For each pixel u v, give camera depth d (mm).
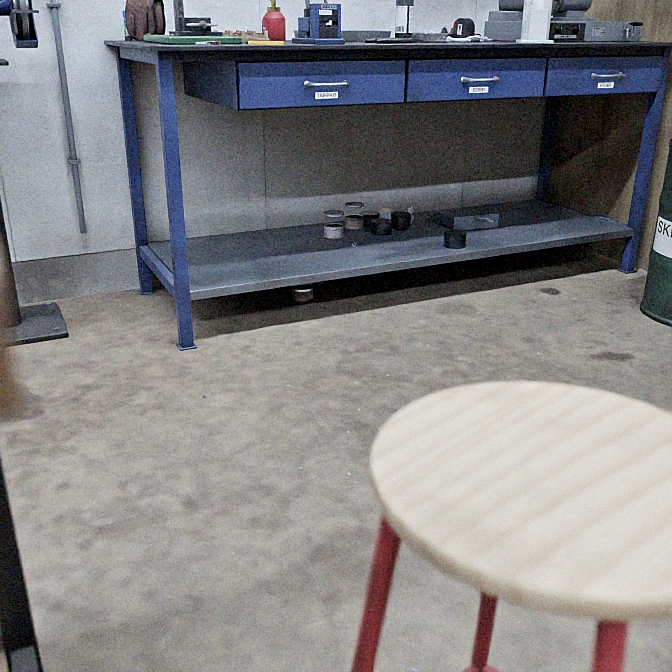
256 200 2991
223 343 2416
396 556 647
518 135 3434
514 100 3356
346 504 1611
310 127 2980
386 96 2346
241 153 2895
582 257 3335
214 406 2019
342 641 1254
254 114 2862
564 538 532
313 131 2992
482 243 2836
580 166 3403
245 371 2223
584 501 573
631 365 2278
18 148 2548
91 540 1494
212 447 1824
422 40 2427
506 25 2780
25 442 1841
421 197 3325
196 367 2247
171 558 1445
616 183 3228
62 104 2559
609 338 2474
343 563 1435
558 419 692
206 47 2024
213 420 1948
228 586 1374
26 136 2546
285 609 1321
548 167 3483
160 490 1655
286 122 2929
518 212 3309
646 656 1228
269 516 1570
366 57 2291
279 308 2716
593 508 565
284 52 2176
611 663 508
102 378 2174
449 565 518
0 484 897
